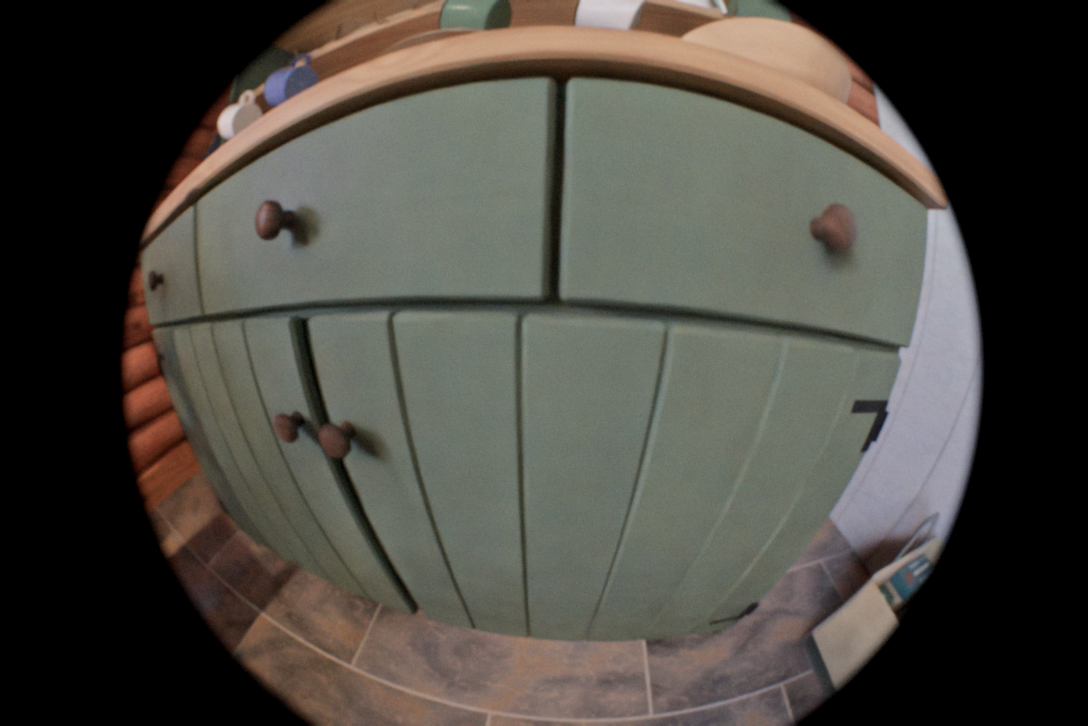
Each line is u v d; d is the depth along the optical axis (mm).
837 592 419
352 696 258
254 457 295
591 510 254
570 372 206
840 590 420
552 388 211
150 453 415
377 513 288
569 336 197
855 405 195
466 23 219
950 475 255
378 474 262
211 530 458
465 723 270
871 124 93
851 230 121
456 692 330
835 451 217
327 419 270
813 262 160
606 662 410
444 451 241
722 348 191
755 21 96
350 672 306
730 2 265
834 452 218
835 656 230
